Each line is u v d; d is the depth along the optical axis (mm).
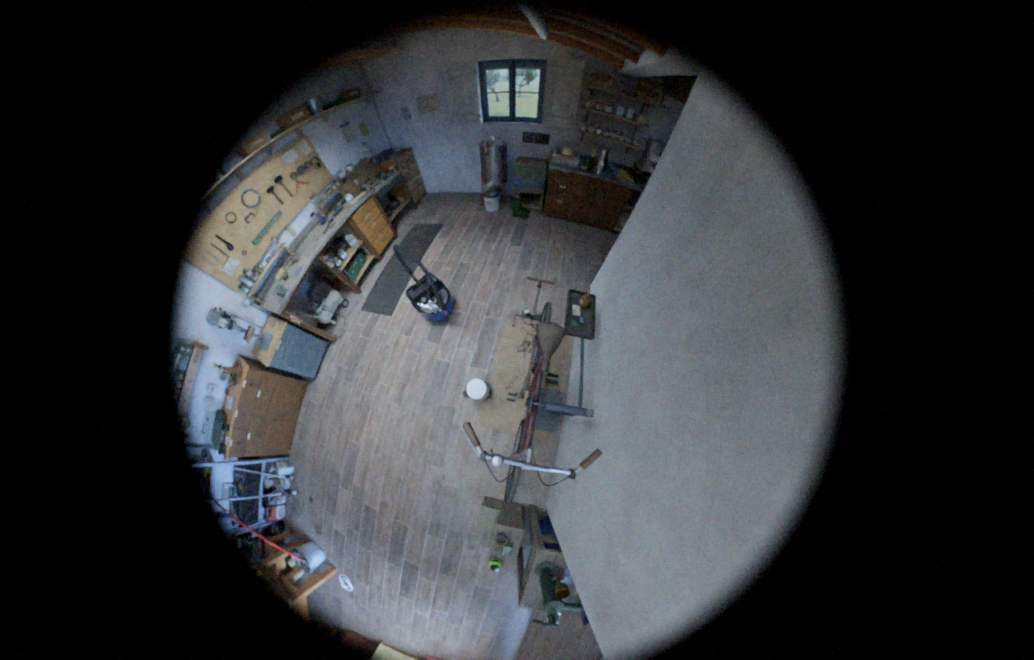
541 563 728
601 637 197
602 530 536
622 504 505
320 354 1777
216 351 696
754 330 224
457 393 1730
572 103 1311
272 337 1181
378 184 1985
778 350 166
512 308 2048
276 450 1183
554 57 828
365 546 1112
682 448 361
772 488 108
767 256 182
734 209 246
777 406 151
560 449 1438
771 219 153
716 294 339
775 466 120
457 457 1522
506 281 2181
